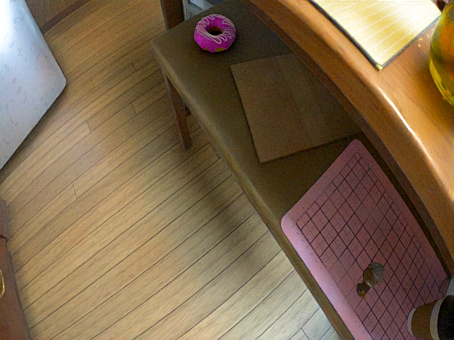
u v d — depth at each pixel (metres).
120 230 0.803
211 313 0.698
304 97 0.469
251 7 0.330
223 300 0.714
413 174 0.142
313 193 0.391
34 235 0.778
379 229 0.361
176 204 0.843
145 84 1.067
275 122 0.445
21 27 0.675
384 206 0.377
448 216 0.119
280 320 0.684
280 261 0.761
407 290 0.313
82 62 1.157
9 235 0.765
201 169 0.895
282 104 0.462
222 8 0.599
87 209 0.831
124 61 1.137
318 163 0.416
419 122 0.137
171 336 0.666
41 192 0.855
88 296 0.703
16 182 0.871
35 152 0.934
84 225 0.806
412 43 0.175
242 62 0.513
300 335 0.661
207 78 0.495
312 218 0.374
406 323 0.289
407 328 0.285
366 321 0.302
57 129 0.982
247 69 0.499
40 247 0.761
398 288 0.317
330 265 0.343
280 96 0.470
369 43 0.164
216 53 0.525
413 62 0.164
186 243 0.788
